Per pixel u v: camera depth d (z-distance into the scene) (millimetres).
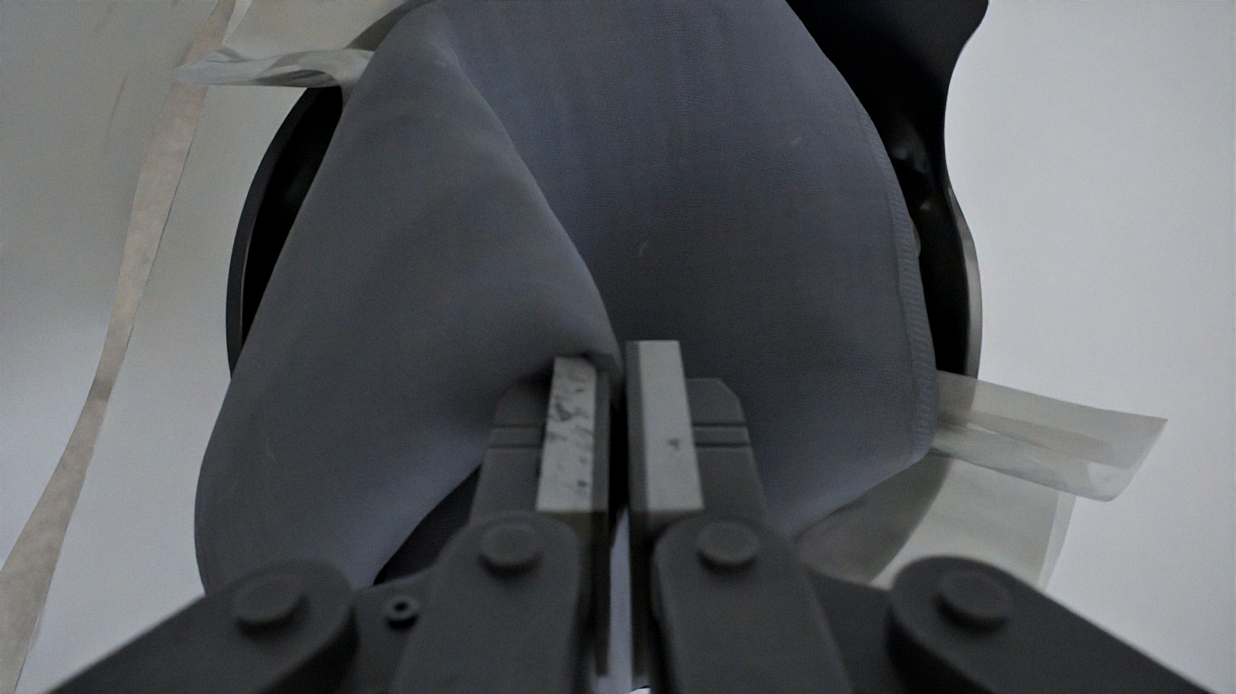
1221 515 266
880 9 202
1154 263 278
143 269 1051
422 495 127
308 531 139
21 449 246
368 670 67
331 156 152
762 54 176
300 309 145
